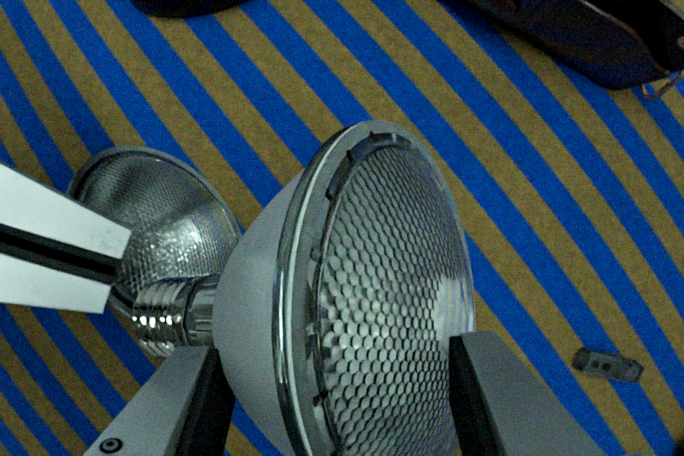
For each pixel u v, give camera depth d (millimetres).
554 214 248
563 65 250
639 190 247
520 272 248
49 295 88
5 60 263
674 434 240
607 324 245
